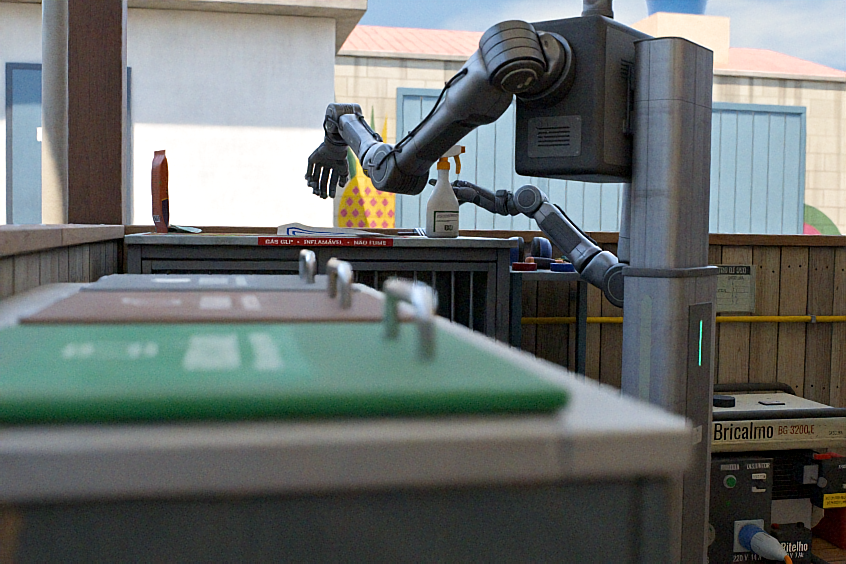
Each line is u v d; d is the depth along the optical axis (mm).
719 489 2440
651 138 1813
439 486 423
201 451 396
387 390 443
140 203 7092
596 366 2911
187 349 569
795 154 10787
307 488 406
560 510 435
